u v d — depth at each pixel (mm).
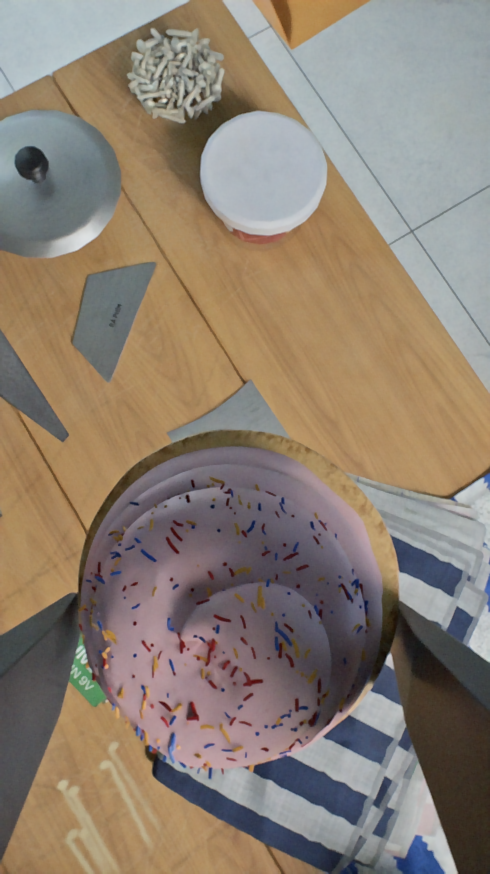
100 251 455
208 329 449
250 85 478
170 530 99
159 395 441
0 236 448
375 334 451
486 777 83
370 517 114
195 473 108
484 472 439
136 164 466
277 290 454
